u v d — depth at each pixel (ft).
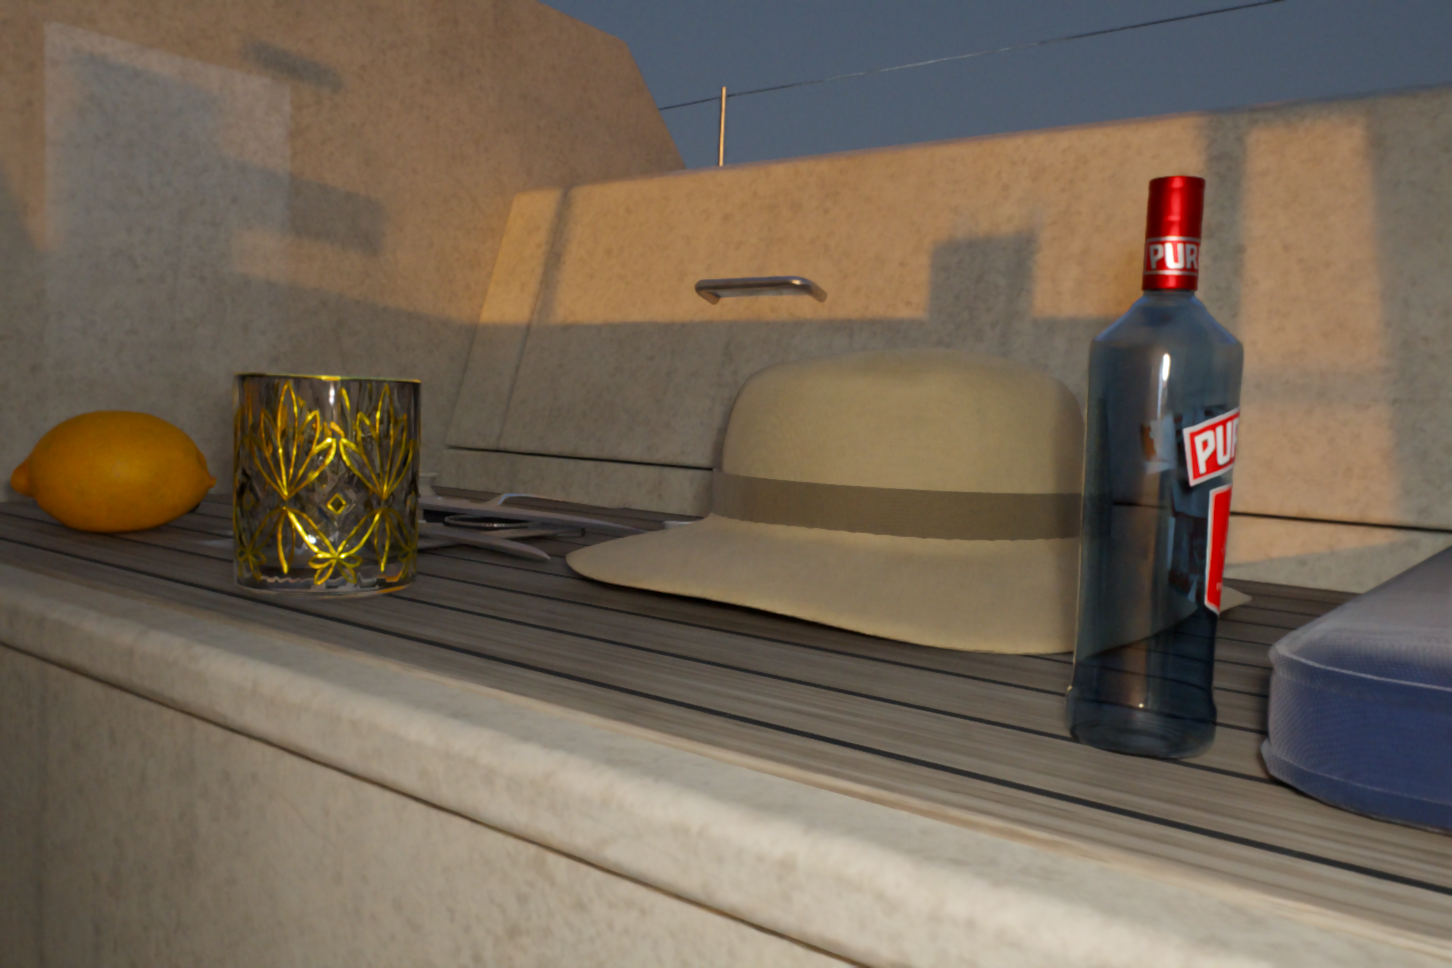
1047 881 0.782
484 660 1.312
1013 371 1.715
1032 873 0.795
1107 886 0.778
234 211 3.246
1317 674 0.893
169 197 3.102
